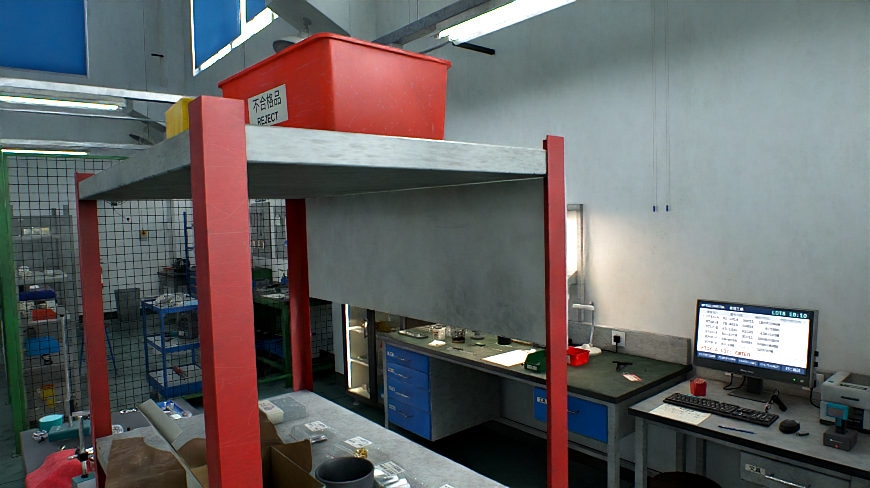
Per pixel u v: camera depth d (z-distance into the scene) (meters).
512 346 3.438
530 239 0.844
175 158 0.541
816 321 2.320
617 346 3.217
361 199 1.204
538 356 3.006
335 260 1.307
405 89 0.698
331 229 1.313
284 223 6.684
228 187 0.480
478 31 2.741
